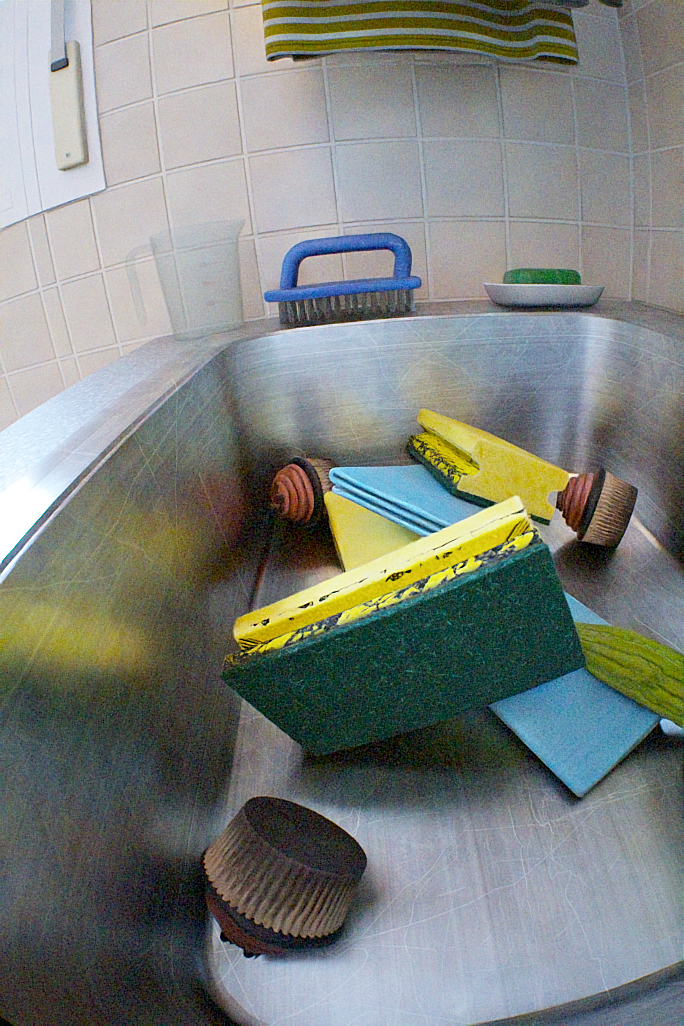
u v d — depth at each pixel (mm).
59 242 452
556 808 187
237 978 126
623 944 119
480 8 267
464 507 279
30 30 285
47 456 177
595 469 450
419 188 458
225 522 319
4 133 366
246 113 401
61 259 463
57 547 136
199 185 440
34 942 66
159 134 403
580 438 450
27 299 482
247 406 405
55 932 75
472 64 378
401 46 286
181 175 432
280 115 406
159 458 228
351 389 426
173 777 174
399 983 124
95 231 453
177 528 238
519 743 223
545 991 110
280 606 216
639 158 414
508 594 169
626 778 192
